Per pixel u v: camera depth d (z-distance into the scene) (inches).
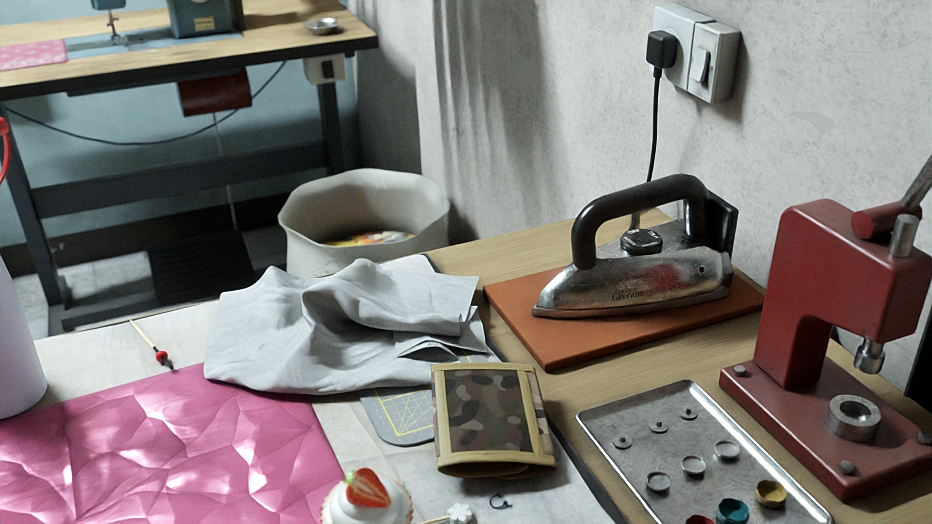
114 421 30.94
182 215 105.33
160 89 97.18
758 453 29.52
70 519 27.03
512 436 28.60
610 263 35.91
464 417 29.30
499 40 62.72
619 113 49.34
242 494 27.80
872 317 26.54
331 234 83.30
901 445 28.87
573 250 35.52
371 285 36.54
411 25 80.70
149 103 97.44
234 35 80.19
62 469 28.92
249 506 27.35
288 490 27.91
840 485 27.66
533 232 43.67
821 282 28.30
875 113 32.23
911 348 33.09
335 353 33.42
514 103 62.69
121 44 78.40
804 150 36.13
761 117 38.17
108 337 35.45
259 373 32.61
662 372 33.81
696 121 42.69
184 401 31.82
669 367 34.07
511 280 38.93
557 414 31.81
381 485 24.43
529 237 43.23
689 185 35.74
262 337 35.09
